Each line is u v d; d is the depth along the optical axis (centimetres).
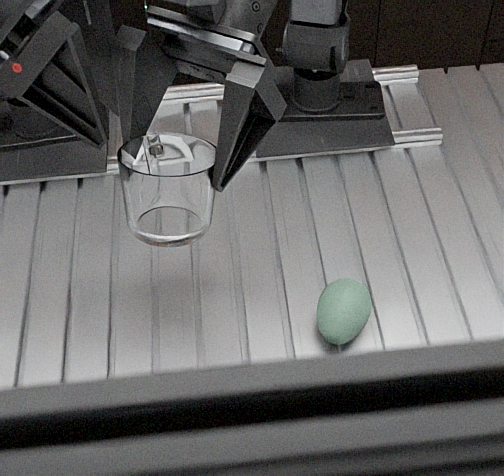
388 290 90.9
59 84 58.4
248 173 104.8
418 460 12.7
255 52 59.9
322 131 106.0
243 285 92.2
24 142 105.1
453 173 104.5
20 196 103.3
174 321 89.0
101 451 12.5
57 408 13.1
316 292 91.1
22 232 99.0
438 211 99.0
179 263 94.7
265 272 93.4
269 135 105.8
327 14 94.7
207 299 91.0
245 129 62.6
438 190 101.5
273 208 100.4
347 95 109.4
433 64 214.5
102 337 87.9
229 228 98.4
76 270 94.7
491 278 93.1
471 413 12.7
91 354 86.4
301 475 12.6
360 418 12.7
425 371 13.3
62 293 92.3
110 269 94.7
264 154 103.4
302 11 95.3
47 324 89.3
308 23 97.7
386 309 89.2
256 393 13.2
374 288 91.2
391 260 93.9
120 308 90.5
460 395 13.5
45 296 92.1
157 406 13.1
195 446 12.5
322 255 94.8
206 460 12.3
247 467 12.3
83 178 105.4
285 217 99.2
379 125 106.4
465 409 12.8
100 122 59.0
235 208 100.6
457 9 201.9
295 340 86.8
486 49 212.2
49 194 103.4
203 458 12.4
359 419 12.7
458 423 12.6
